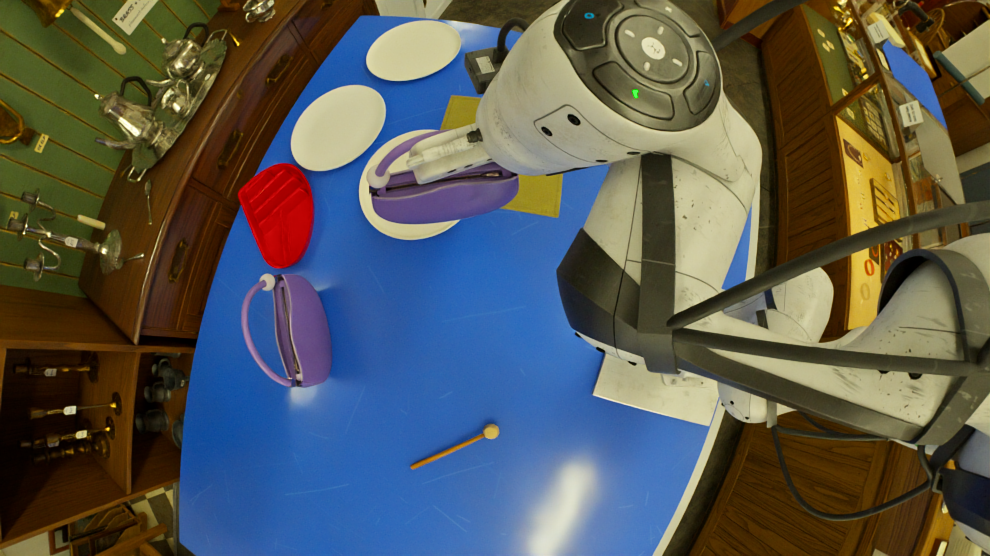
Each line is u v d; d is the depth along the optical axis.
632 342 0.173
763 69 1.624
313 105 0.780
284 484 0.672
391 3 1.180
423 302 0.727
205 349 0.717
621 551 0.644
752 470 1.079
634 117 0.109
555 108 0.127
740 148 0.142
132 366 0.580
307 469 0.679
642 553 0.641
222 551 0.635
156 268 0.586
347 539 0.655
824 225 1.021
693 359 0.159
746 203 0.161
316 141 0.775
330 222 0.753
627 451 0.680
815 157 1.095
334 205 0.758
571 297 0.193
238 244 0.752
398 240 0.744
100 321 0.542
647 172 0.166
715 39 0.126
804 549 0.621
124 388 0.572
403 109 0.790
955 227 0.519
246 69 0.623
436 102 0.791
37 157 0.343
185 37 0.529
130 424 0.565
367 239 0.746
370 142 0.753
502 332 0.717
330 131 0.778
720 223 0.157
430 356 0.712
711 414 0.674
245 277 0.740
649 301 0.154
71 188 0.465
